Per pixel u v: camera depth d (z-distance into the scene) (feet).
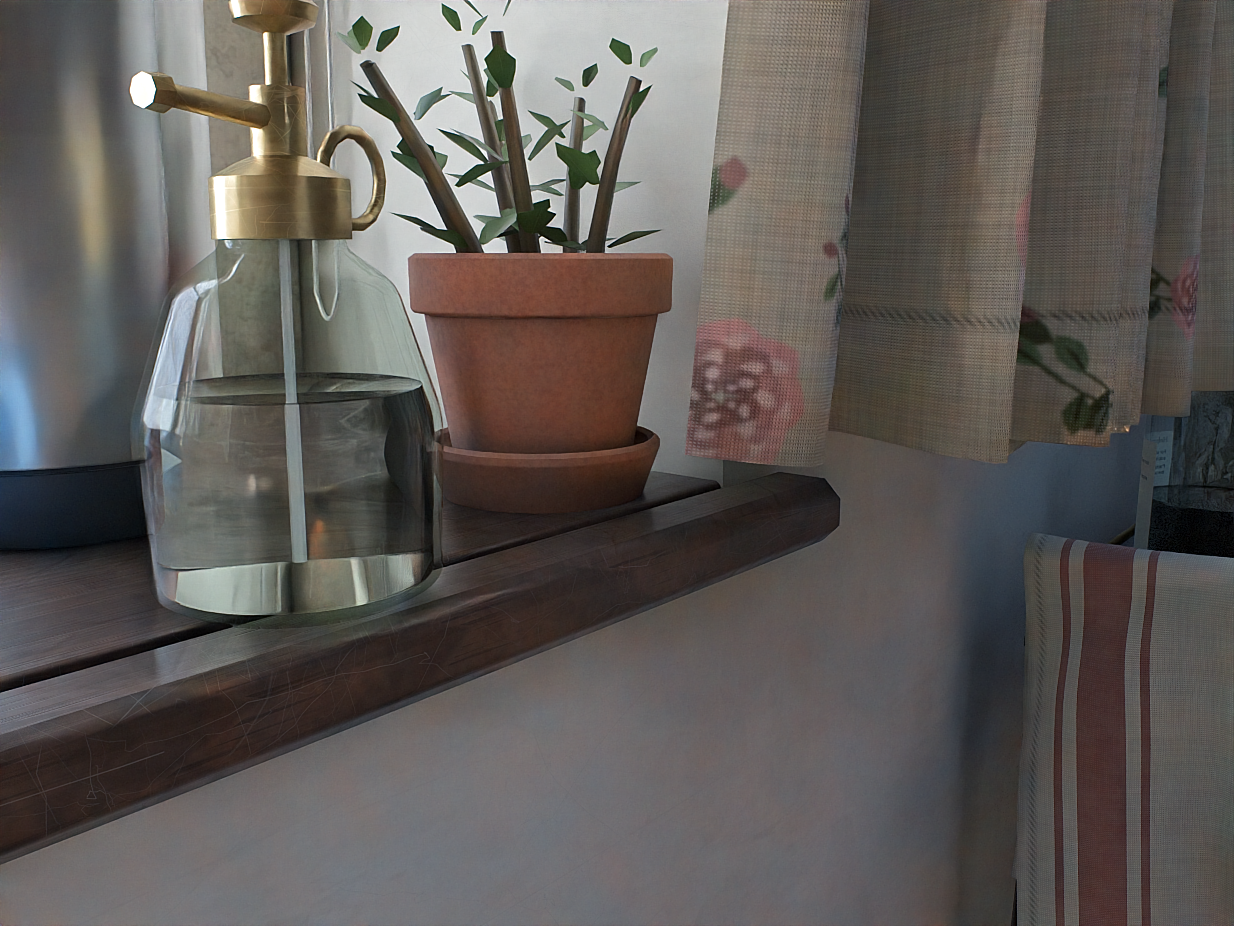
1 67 1.063
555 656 1.336
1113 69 1.333
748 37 1.168
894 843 2.243
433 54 1.830
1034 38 1.219
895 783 2.206
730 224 1.206
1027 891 2.124
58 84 1.087
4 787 0.710
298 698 0.886
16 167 1.083
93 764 0.756
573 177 1.490
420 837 1.195
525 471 1.341
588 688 1.393
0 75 1.064
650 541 1.267
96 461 1.164
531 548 1.208
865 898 2.163
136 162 1.153
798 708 1.841
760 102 1.177
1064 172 1.379
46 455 1.139
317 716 0.903
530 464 1.337
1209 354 1.907
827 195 1.188
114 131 1.129
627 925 1.526
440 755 1.204
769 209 1.193
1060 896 2.096
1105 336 1.386
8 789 0.712
